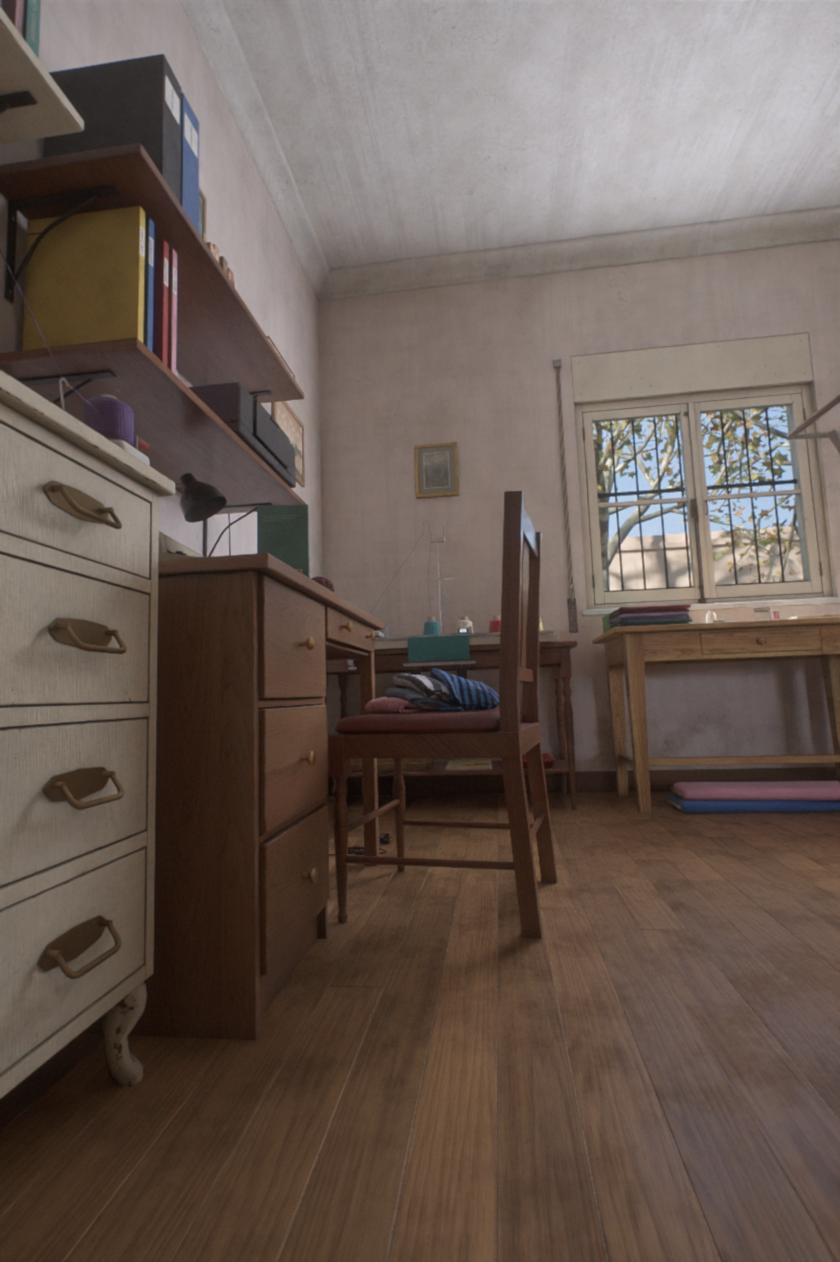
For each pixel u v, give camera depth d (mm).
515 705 1321
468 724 1335
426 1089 794
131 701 848
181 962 948
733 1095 762
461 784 3113
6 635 636
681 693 3035
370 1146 697
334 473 3391
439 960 1176
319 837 1249
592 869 1733
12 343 1211
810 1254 547
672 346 3225
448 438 3326
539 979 1085
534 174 2832
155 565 922
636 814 2458
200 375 1889
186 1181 655
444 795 3074
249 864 950
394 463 3352
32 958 650
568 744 2619
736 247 3216
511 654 1334
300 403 3087
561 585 3166
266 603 1020
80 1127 745
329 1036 926
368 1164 670
